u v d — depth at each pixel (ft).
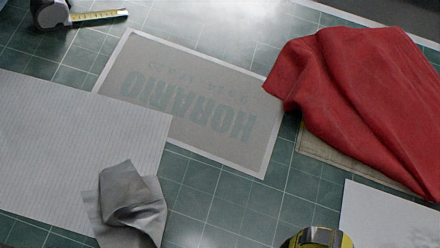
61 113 2.846
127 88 2.928
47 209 2.594
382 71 2.992
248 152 2.760
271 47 3.100
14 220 2.568
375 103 2.891
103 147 2.755
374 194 2.658
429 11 7.485
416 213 2.614
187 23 3.167
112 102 2.880
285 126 2.844
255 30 3.159
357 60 3.044
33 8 2.984
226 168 2.717
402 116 2.848
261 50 3.087
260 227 2.573
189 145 2.772
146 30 3.132
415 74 3.034
